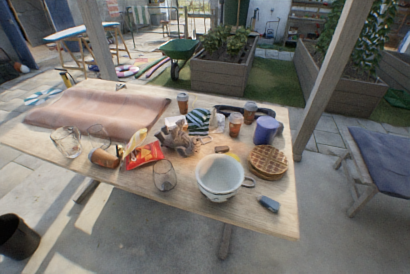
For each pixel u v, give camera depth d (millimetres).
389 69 3371
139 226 1306
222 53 3105
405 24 6950
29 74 3729
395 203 1418
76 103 1170
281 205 640
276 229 574
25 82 3388
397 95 2912
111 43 5713
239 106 1174
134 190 690
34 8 5420
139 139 722
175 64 3128
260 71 3770
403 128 2263
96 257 1135
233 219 601
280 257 1146
